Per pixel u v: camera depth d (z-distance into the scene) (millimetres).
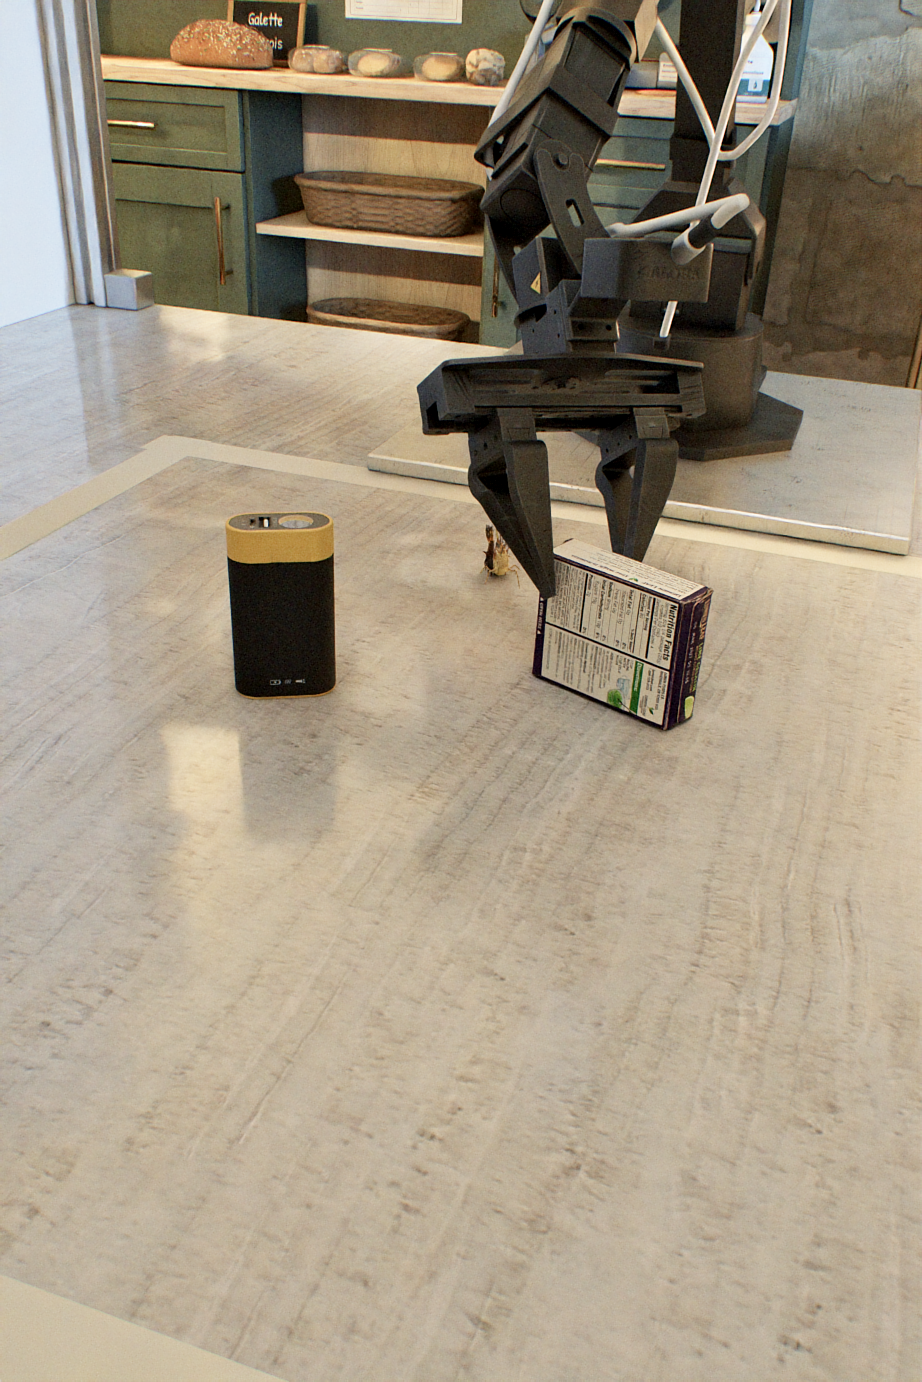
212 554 777
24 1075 402
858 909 493
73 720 596
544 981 450
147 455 935
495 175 635
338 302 2689
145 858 504
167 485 881
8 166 1223
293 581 590
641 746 595
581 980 451
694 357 937
